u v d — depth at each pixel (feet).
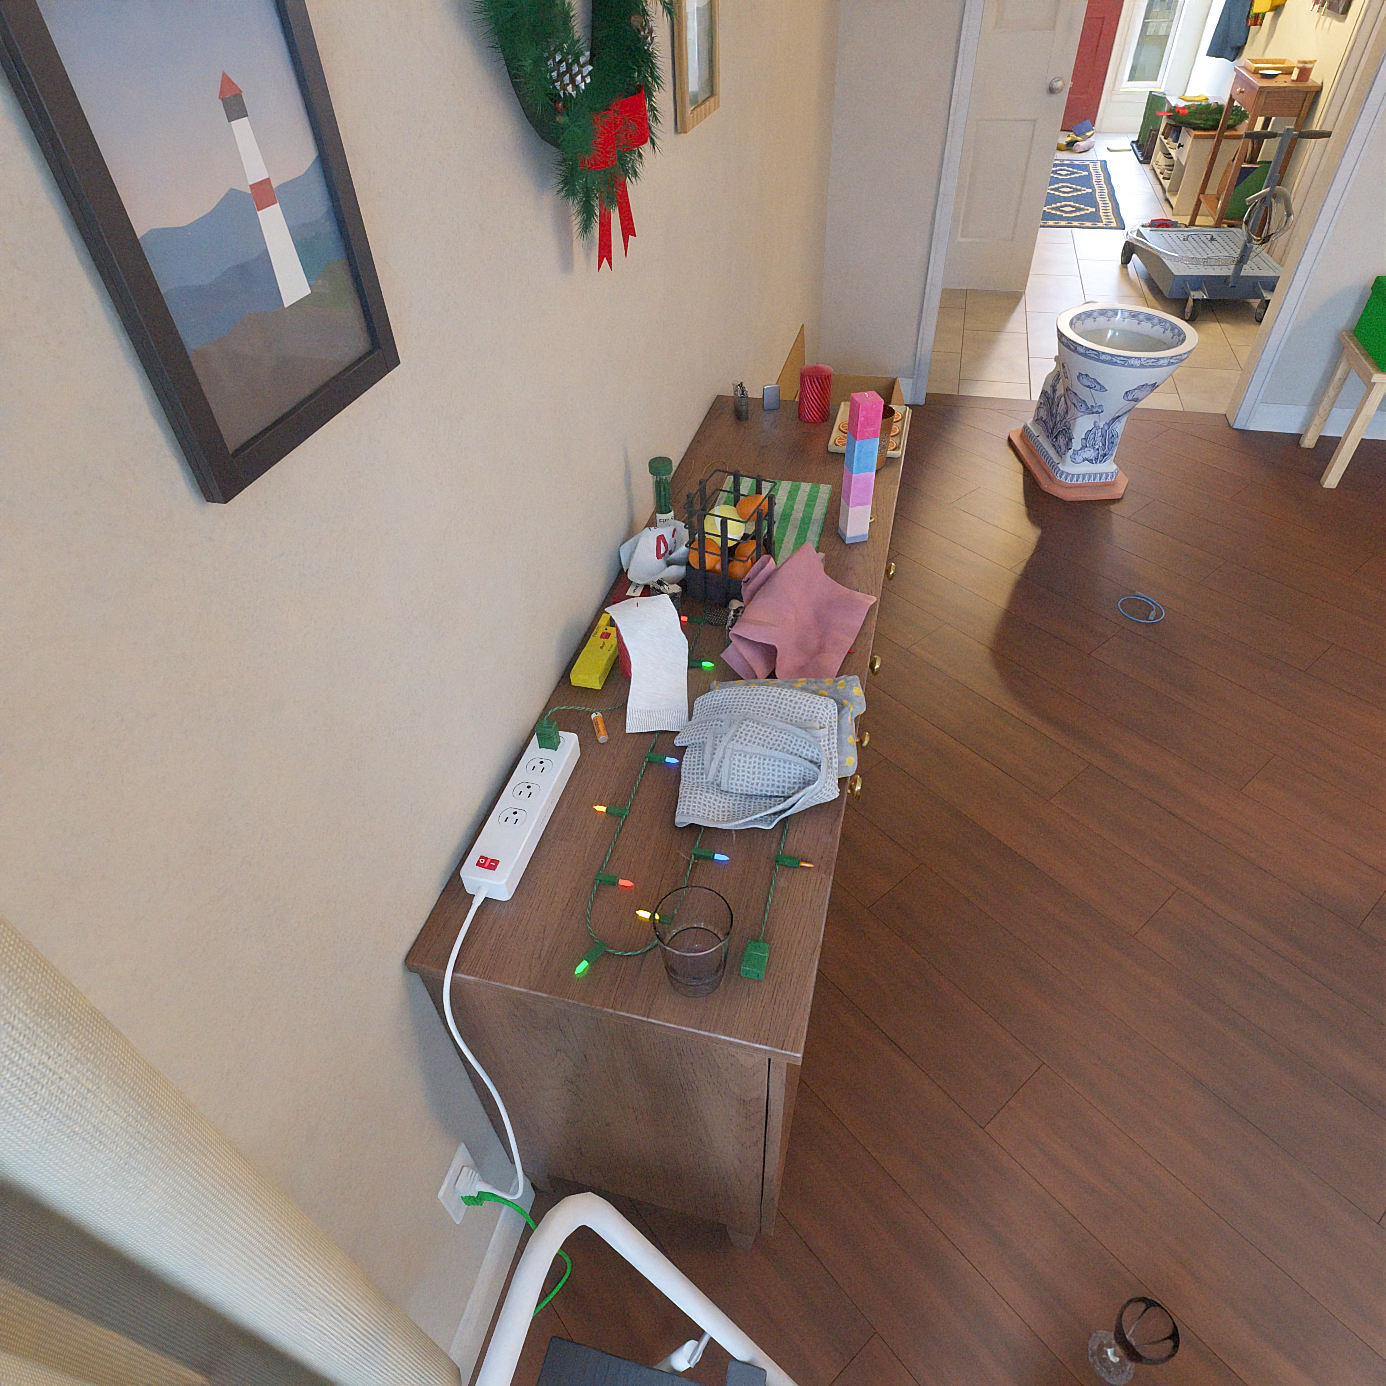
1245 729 7.368
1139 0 22.654
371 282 2.273
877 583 4.690
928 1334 4.376
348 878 2.704
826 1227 4.742
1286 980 5.695
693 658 4.249
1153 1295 4.461
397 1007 3.130
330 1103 2.792
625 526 4.877
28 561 1.562
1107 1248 4.621
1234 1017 5.525
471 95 2.732
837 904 6.247
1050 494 10.292
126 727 1.819
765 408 6.288
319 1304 1.913
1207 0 22.367
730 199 6.096
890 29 9.549
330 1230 2.906
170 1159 1.394
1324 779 6.934
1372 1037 5.399
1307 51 15.363
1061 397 10.213
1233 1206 4.745
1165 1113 5.113
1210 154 17.059
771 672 4.187
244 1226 1.609
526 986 3.020
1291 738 7.273
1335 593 8.695
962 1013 5.611
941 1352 4.320
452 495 2.979
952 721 7.567
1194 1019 5.525
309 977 2.580
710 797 3.550
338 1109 2.844
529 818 3.423
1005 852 6.527
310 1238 1.870
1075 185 20.471
